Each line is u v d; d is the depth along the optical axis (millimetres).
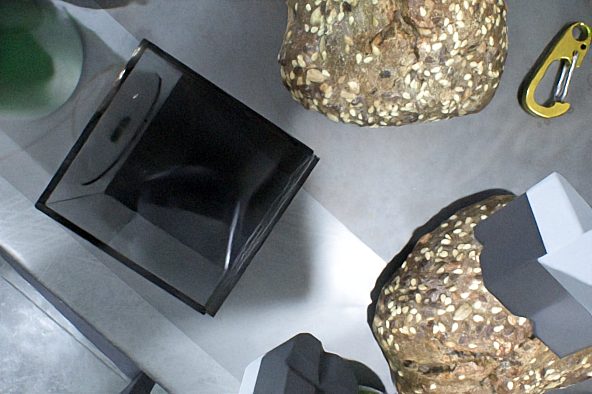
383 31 249
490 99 274
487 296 255
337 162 290
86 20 282
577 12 288
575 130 292
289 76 270
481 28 251
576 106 291
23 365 1108
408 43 248
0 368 1107
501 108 290
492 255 79
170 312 292
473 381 265
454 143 291
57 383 1112
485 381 267
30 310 1102
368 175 290
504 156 292
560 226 72
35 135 285
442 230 278
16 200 286
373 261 293
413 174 291
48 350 1107
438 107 265
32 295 1100
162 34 284
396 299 274
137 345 292
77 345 1108
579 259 65
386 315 275
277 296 293
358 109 267
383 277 294
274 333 294
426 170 291
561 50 282
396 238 293
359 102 263
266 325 294
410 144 290
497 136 291
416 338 265
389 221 292
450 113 272
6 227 287
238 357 294
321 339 295
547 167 293
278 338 294
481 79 261
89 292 290
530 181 293
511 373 259
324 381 106
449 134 290
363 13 251
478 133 291
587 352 271
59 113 284
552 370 267
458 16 247
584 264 64
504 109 290
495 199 279
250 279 292
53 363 1109
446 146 291
